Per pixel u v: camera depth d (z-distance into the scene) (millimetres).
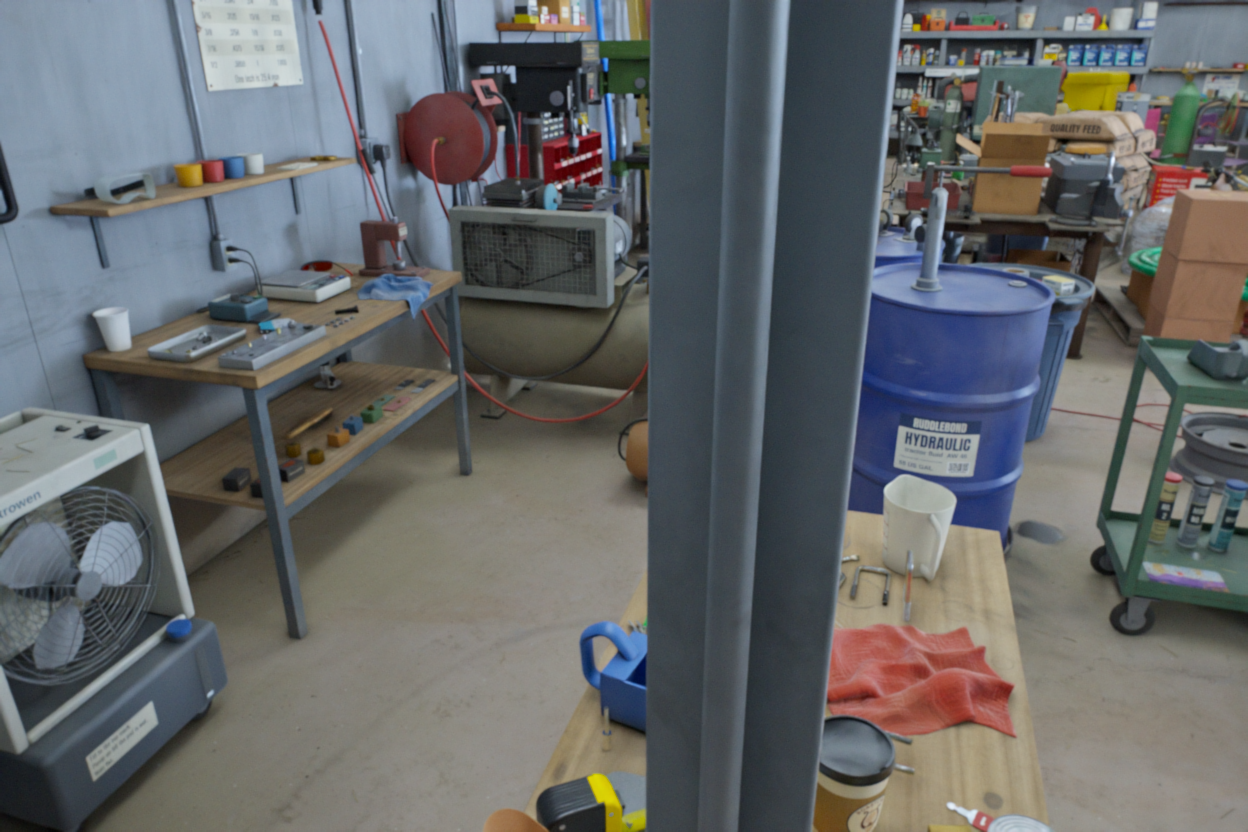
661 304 323
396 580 2981
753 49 254
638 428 3482
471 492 3561
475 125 3826
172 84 2693
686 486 349
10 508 1772
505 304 4063
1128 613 2649
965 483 2679
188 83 2726
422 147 3940
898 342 2599
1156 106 12423
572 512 3408
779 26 253
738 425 301
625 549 3158
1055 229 4577
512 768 2208
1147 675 2524
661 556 366
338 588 2938
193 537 2993
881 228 3498
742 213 273
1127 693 2455
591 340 3936
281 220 3243
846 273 299
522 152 4979
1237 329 5046
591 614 2801
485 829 871
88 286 2489
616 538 3228
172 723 2177
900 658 1281
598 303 3817
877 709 1171
